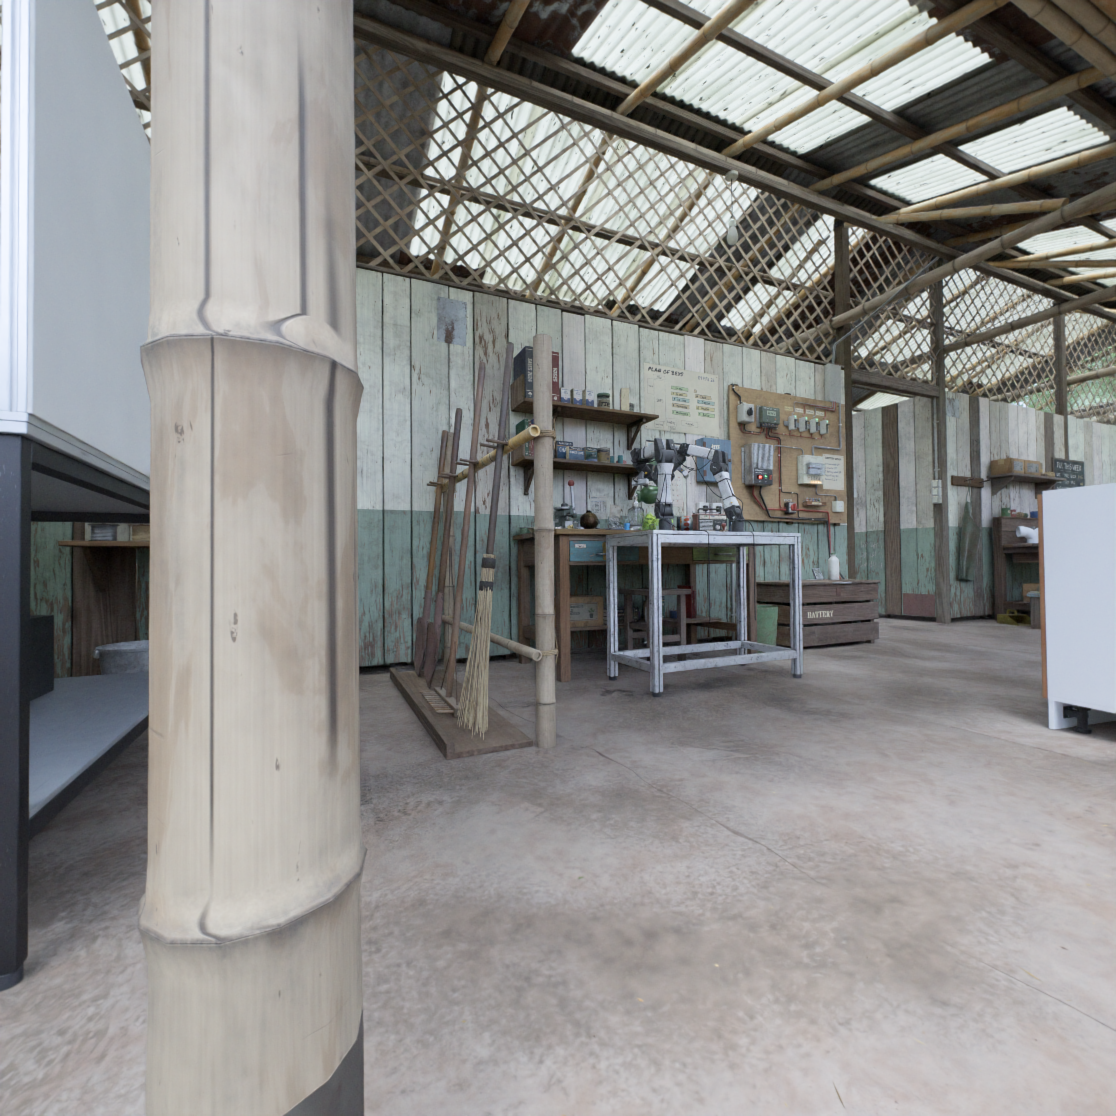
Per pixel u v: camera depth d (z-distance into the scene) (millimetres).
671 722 1937
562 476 3334
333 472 289
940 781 1393
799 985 725
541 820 1202
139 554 2438
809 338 4298
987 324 6420
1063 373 5910
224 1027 249
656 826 1166
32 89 753
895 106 3383
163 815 256
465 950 797
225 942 247
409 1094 581
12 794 737
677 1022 668
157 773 259
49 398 794
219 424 254
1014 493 5453
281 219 267
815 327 4327
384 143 3713
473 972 753
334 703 286
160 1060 254
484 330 3142
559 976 744
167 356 254
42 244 774
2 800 732
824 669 2873
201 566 253
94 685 1602
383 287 2910
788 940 812
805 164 4132
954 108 3340
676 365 3716
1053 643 1803
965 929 832
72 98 871
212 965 248
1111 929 829
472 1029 661
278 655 262
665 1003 696
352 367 304
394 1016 681
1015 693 2311
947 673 2738
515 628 3185
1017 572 5446
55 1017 684
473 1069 609
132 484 1194
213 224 255
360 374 2850
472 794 1340
